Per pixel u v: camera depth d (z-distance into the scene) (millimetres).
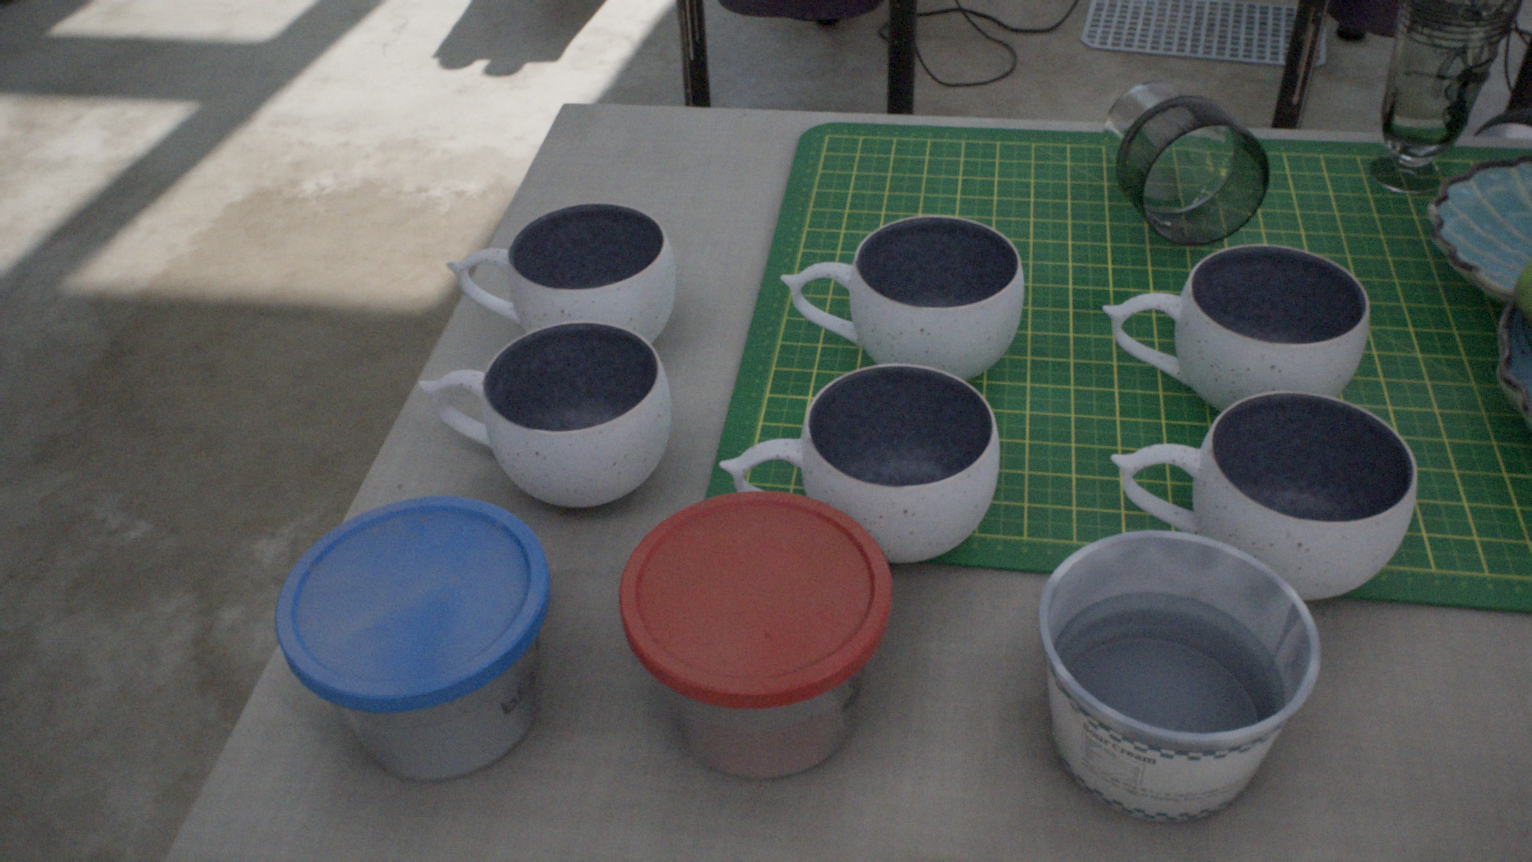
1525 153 996
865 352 858
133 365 2300
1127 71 2909
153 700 1776
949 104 2837
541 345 777
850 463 753
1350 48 2944
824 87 2912
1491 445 773
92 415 2208
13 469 2119
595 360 791
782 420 814
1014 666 676
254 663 1815
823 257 936
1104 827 608
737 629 596
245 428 2169
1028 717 654
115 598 1911
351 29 3214
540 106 2902
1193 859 595
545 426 796
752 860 604
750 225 974
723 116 1091
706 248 955
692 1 2612
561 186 1024
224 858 615
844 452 751
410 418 834
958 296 858
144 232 2603
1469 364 826
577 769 642
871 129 1060
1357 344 741
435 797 634
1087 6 3144
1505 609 687
